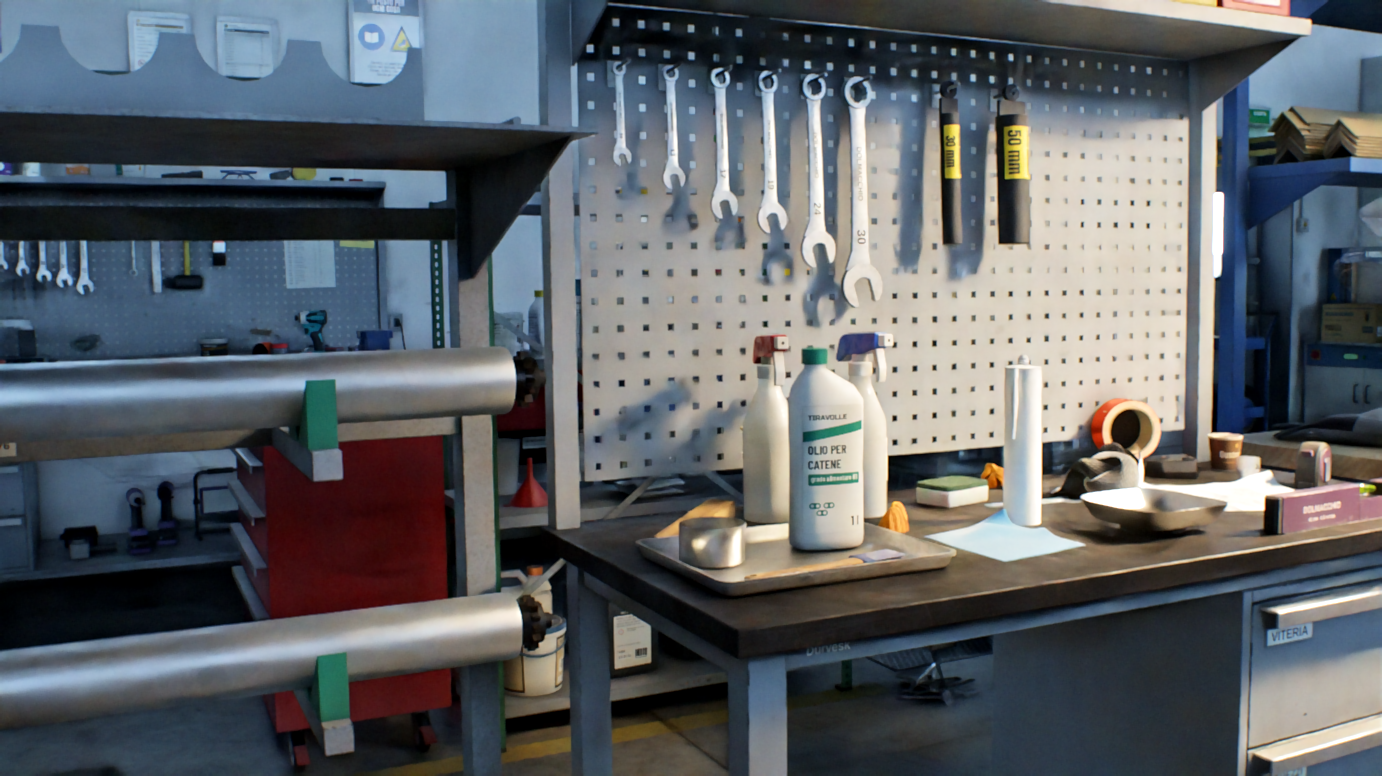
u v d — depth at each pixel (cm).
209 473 503.6
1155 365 216.9
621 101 167.1
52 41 107.9
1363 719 167.9
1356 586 165.0
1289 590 159.0
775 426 169.6
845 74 185.3
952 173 188.7
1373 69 829.8
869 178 188.4
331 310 547.2
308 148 132.0
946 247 195.5
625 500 332.0
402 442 312.0
